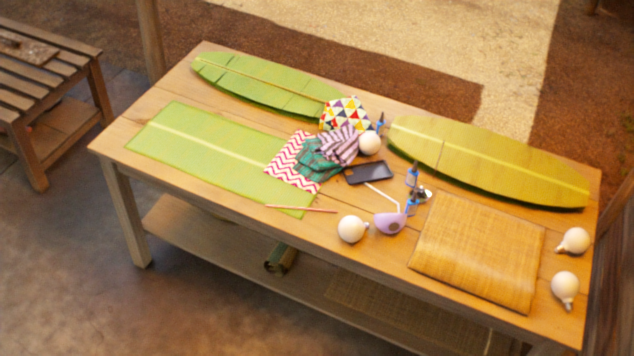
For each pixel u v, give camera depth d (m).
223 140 1.905
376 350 2.137
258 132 1.941
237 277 2.349
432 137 1.899
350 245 1.613
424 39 3.749
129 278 2.319
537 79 3.483
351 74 3.420
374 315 1.983
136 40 3.607
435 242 1.612
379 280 1.647
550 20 4.045
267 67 2.141
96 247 2.424
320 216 1.686
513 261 1.577
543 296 1.509
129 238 2.216
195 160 1.832
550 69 3.574
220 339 2.143
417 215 1.704
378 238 1.635
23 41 2.649
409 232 1.655
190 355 2.089
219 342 2.134
